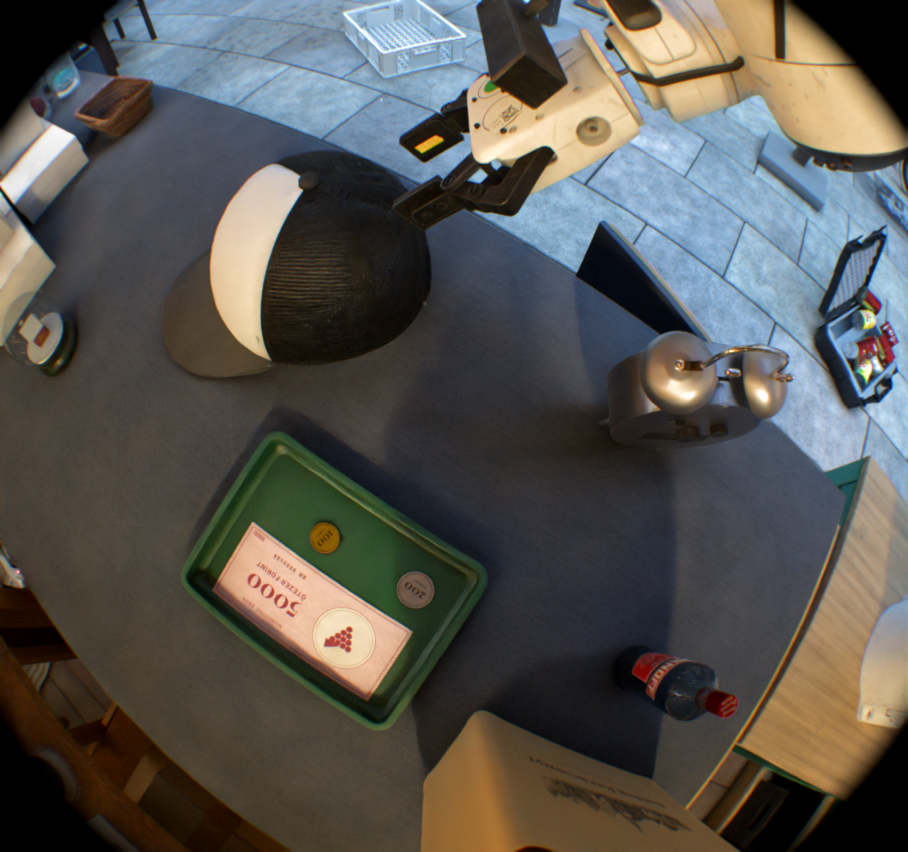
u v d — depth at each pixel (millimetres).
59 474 380
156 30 2085
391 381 417
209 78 1805
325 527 376
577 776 263
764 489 403
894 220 1804
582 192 1596
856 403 1366
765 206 1664
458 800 231
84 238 460
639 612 371
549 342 432
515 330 434
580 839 154
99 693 1065
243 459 395
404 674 350
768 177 1728
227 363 404
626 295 622
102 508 375
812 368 1455
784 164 1682
